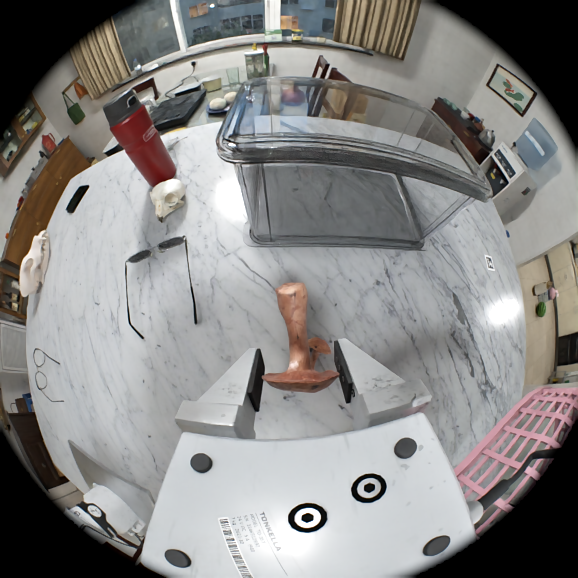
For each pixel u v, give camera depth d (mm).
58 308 275
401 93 1010
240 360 90
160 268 306
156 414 237
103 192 369
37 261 253
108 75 435
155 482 187
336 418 246
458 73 474
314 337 269
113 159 415
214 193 349
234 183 355
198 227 327
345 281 303
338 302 294
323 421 245
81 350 254
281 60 873
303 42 675
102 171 401
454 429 222
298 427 242
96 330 270
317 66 805
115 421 221
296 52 790
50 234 341
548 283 884
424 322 286
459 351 269
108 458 185
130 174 381
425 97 947
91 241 324
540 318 1072
